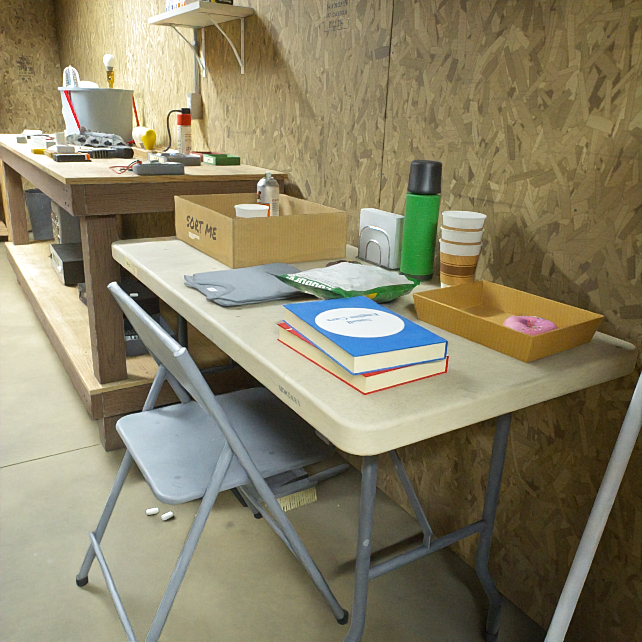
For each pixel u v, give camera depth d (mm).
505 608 1429
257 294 1177
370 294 1107
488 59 1265
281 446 1264
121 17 3403
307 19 1818
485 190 1322
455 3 1319
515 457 1357
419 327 906
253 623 1358
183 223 1651
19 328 3056
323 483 1882
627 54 1017
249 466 1088
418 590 1472
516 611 1422
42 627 1326
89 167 1937
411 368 847
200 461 1198
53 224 3693
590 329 1010
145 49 3128
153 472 1156
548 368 920
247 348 956
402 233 1445
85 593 1422
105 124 2800
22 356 2723
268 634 1331
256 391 1506
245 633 1332
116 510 1717
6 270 4084
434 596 1456
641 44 995
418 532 1678
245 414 1390
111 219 1784
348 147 1732
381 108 1583
